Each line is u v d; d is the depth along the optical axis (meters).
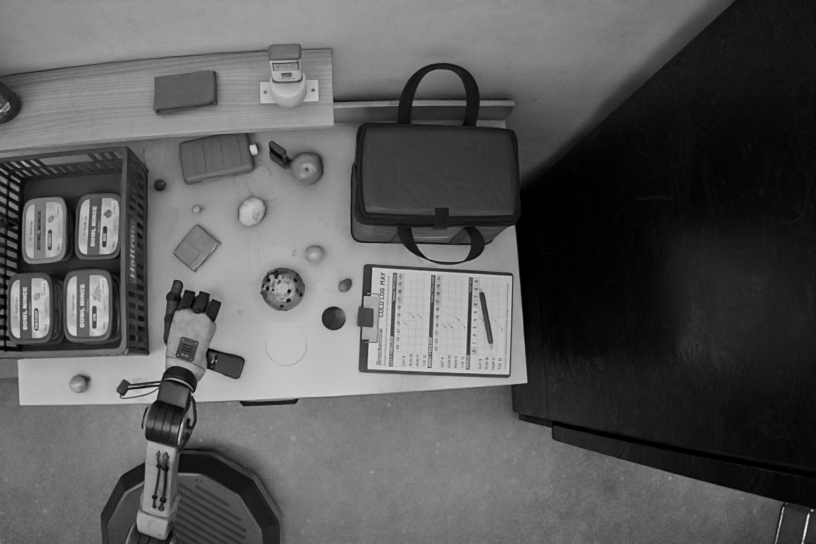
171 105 1.098
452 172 1.240
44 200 1.303
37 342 1.204
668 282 1.191
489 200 1.243
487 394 2.328
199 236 1.393
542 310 1.937
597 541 2.308
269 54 0.978
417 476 2.265
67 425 2.141
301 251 1.431
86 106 1.095
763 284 0.898
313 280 1.426
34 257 1.289
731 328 0.987
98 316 1.227
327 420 2.254
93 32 0.997
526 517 2.290
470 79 1.217
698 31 1.126
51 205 1.306
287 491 2.208
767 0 0.812
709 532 2.362
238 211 1.425
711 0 1.009
